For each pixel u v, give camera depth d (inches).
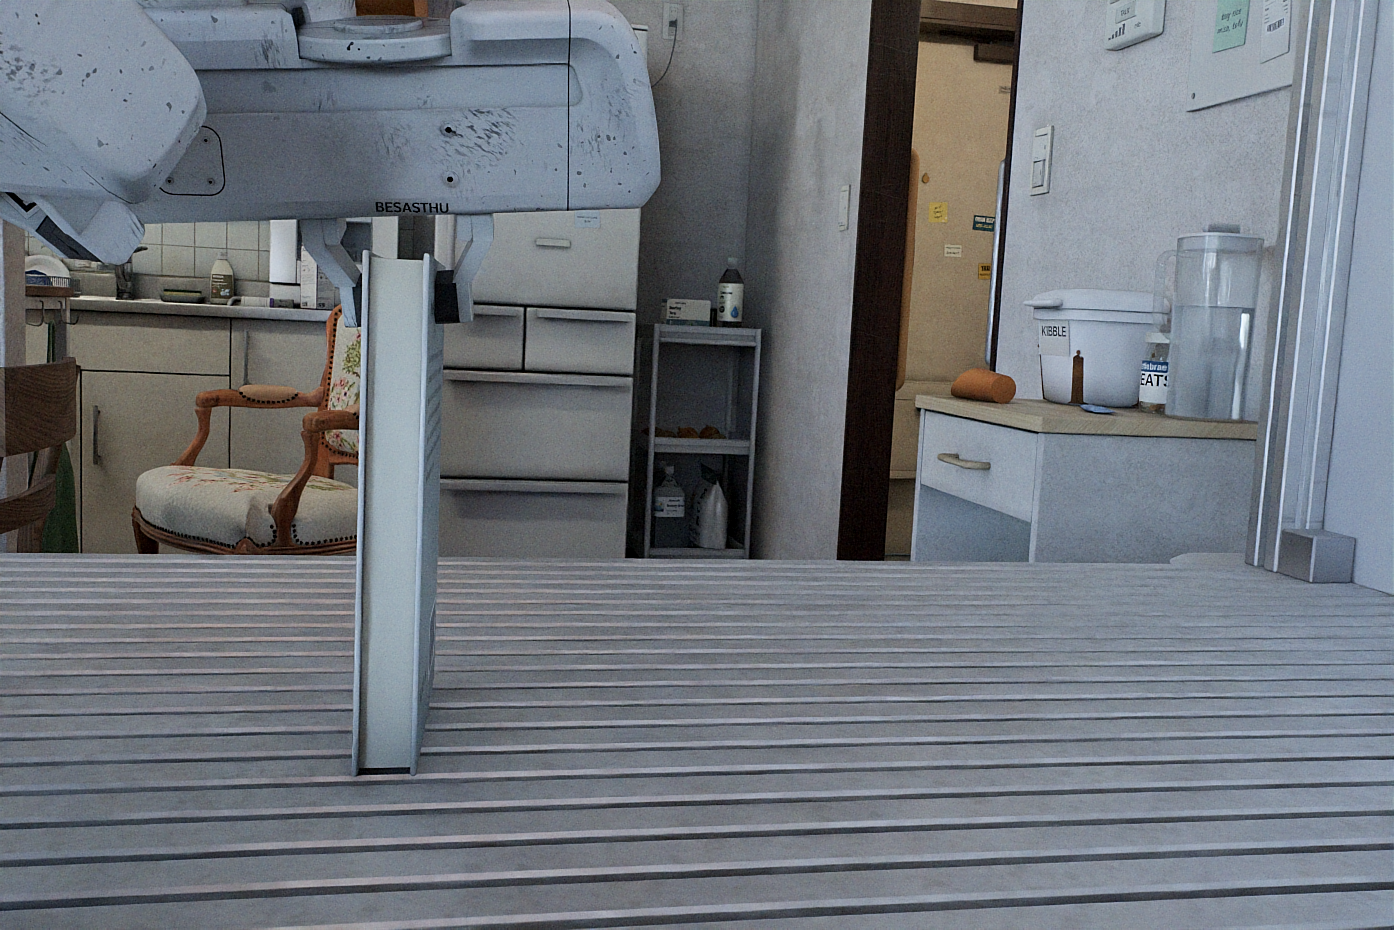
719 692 24.79
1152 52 81.90
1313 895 16.96
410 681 19.47
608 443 157.68
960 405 73.67
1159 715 24.95
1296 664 29.66
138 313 149.41
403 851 16.87
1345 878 17.61
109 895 15.39
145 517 114.76
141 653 25.58
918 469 80.51
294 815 18.12
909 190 140.66
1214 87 74.51
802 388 155.62
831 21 148.12
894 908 16.21
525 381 153.49
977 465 70.24
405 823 17.79
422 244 176.87
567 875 16.53
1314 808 20.23
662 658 27.06
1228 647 30.68
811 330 152.60
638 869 16.75
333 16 20.67
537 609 30.96
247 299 152.55
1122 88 85.31
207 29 17.96
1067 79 92.71
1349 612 35.51
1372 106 39.73
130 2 12.84
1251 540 42.28
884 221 136.44
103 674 24.28
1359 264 40.07
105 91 12.72
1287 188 41.00
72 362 74.02
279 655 26.09
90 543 149.59
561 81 18.88
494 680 24.85
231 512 104.99
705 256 184.78
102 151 12.77
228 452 151.41
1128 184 84.23
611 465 158.07
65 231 16.21
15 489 90.82
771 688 25.23
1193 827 19.11
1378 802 20.60
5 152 13.64
